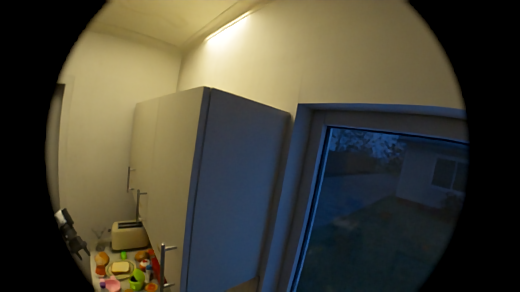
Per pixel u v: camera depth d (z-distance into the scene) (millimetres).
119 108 1327
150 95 1458
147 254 1248
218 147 471
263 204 623
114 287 901
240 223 569
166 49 1457
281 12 679
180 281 467
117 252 1232
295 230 685
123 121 1363
